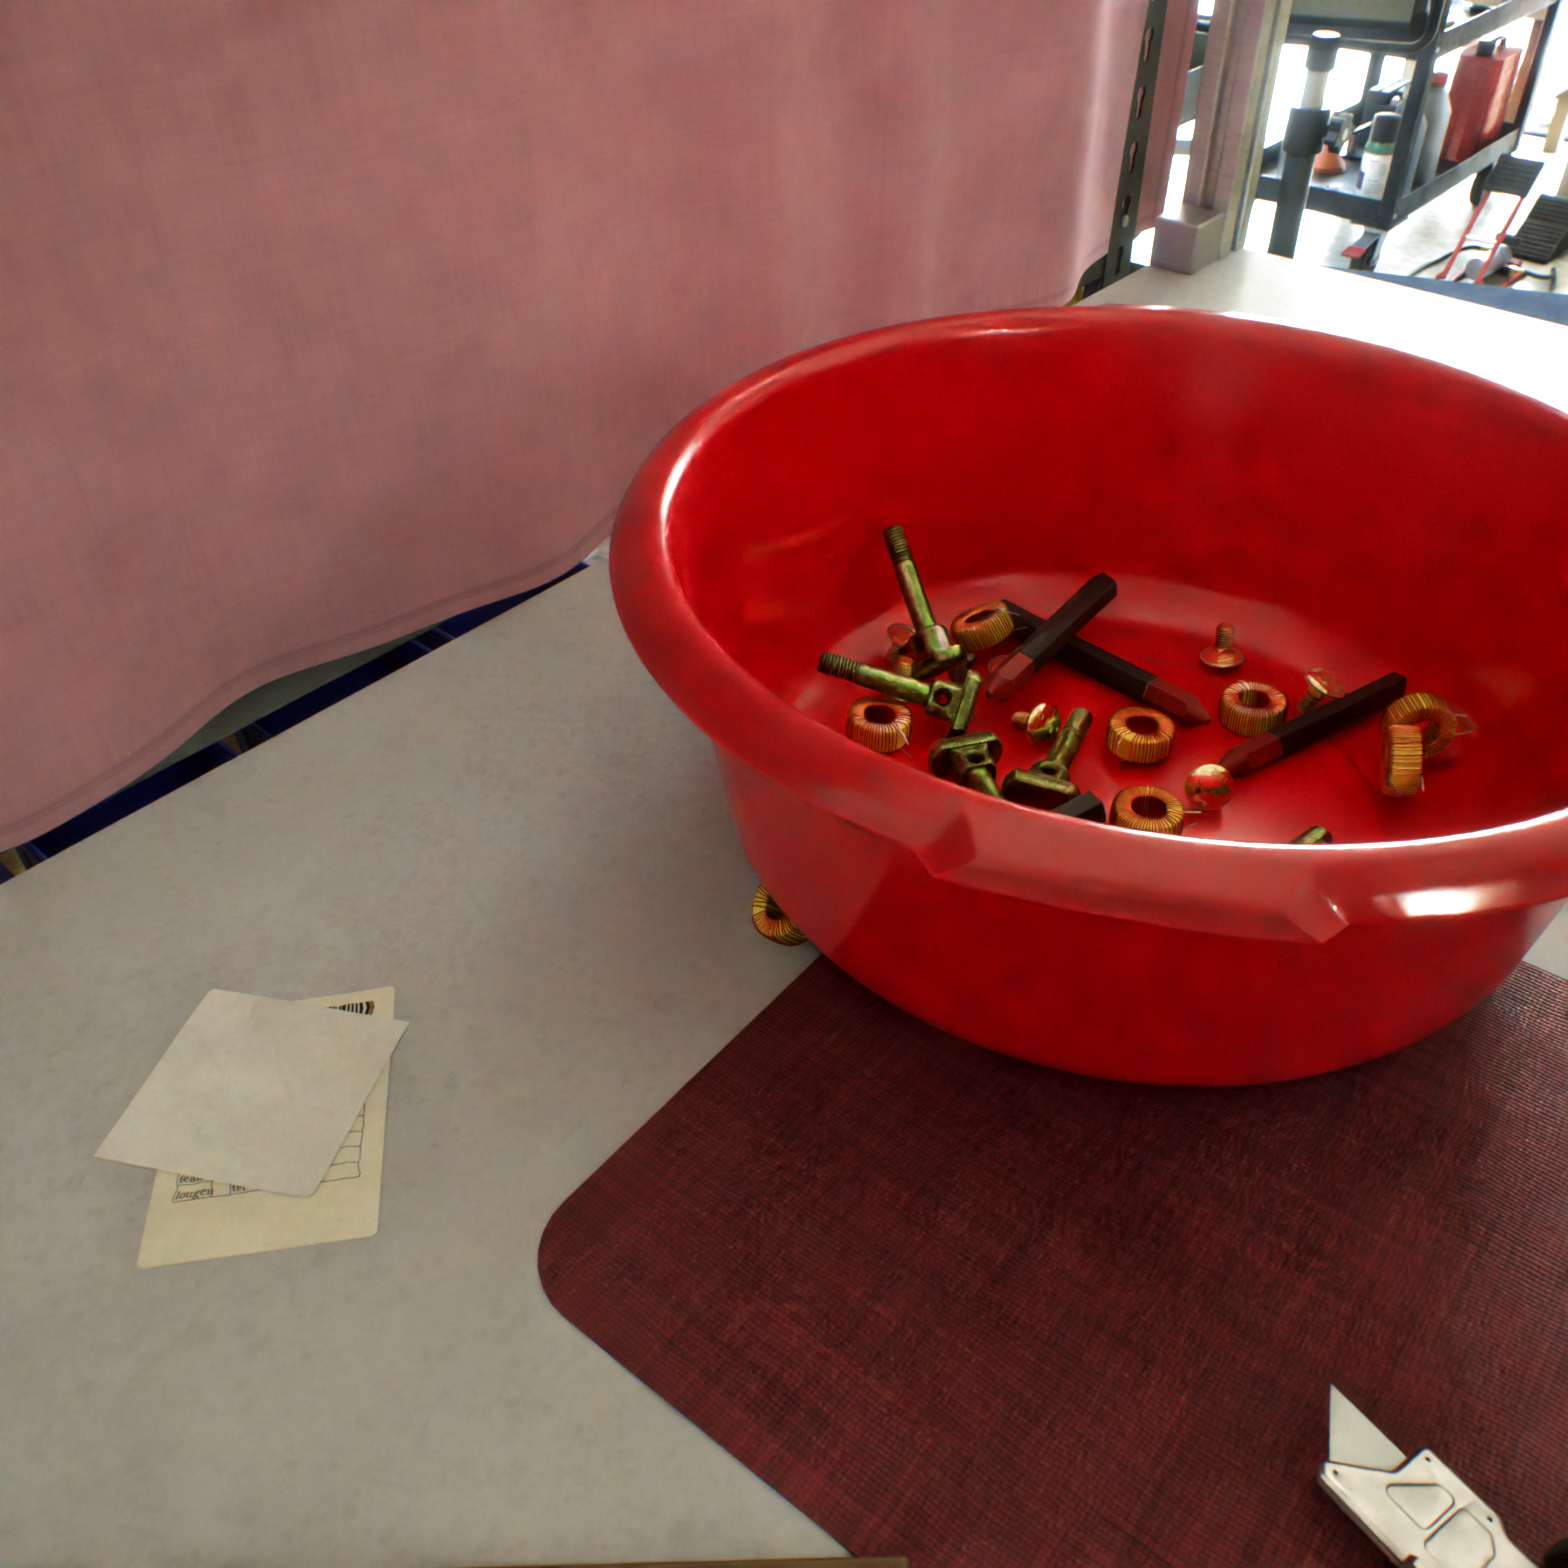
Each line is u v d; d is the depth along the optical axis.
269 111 0.536
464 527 0.686
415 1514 0.377
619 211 0.689
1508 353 0.925
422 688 0.663
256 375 0.587
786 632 0.633
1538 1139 0.458
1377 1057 0.458
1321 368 0.616
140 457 0.572
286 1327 0.418
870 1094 0.477
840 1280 0.425
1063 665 0.659
